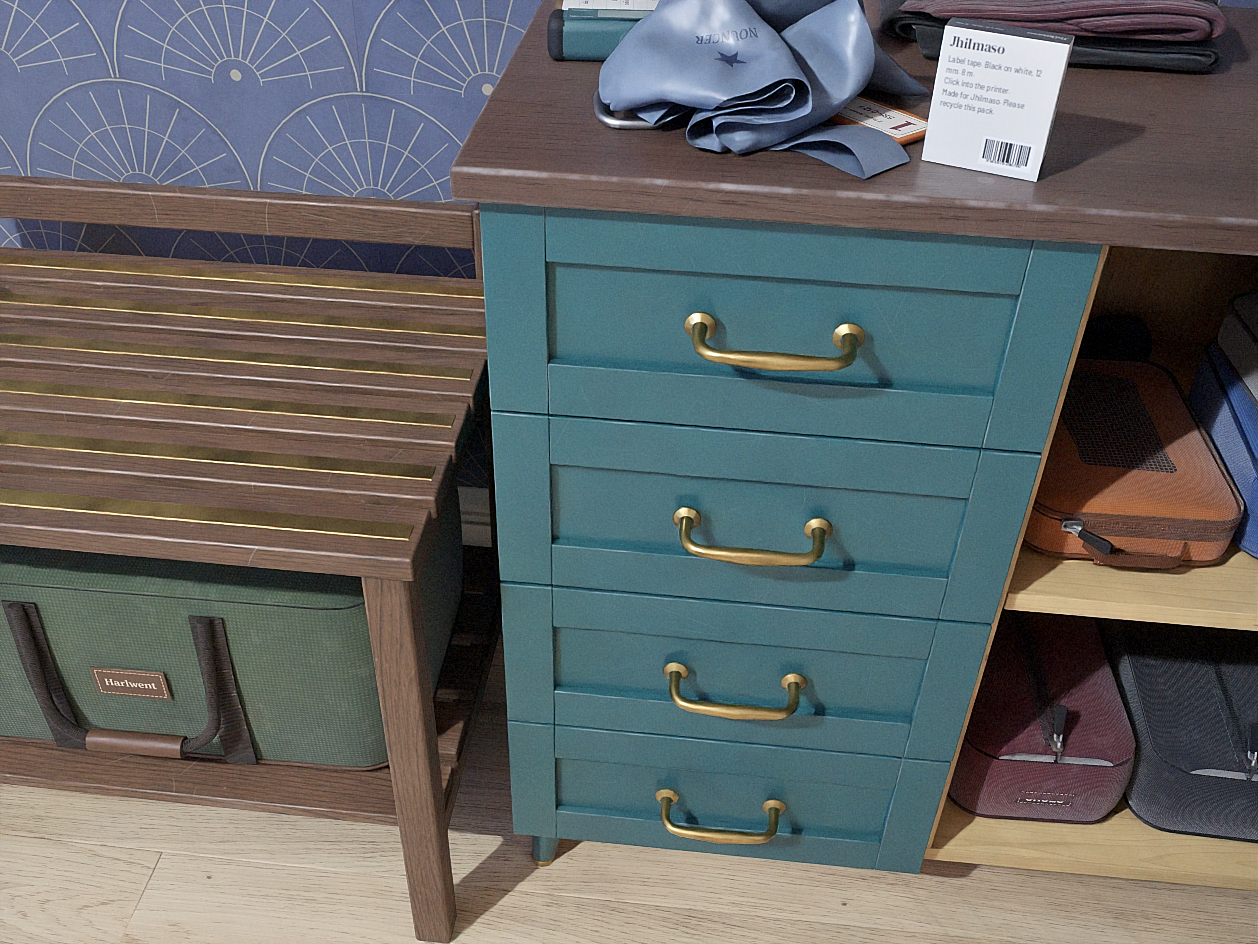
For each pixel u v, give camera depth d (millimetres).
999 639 1240
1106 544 928
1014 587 959
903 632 964
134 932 1196
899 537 915
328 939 1196
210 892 1234
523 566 963
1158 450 1005
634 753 1089
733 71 766
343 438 998
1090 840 1170
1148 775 1146
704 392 845
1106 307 1261
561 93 854
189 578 1040
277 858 1269
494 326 830
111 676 1088
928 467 864
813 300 801
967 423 838
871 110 827
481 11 1171
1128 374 1104
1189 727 1152
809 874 1269
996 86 727
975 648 966
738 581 949
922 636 965
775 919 1226
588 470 908
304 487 939
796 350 826
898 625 960
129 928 1199
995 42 713
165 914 1213
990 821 1186
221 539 886
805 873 1270
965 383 827
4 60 1252
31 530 894
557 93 853
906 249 763
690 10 790
